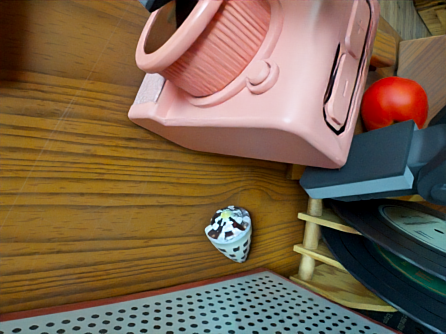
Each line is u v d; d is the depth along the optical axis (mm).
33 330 89
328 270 237
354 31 78
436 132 71
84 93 119
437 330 119
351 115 82
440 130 71
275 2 82
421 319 125
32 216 110
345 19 77
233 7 71
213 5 66
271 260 210
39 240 113
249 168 186
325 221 199
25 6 101
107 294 133
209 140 112
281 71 73
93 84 121
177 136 128
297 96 69
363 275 155
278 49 77
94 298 129
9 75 101
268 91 74
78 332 94
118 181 133
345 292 197
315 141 71
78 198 122
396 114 234
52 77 110
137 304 119
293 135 71
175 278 158
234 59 78
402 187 72
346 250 183
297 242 228
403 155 72
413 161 70
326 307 137
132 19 129
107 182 130
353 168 84
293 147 81
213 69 78
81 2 114
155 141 143
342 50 77
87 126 122
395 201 246
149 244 146
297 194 221
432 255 141
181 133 118
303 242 218
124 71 129
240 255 166
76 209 122
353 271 158
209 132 99
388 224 176
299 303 139
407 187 71
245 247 162
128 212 137
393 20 2105
